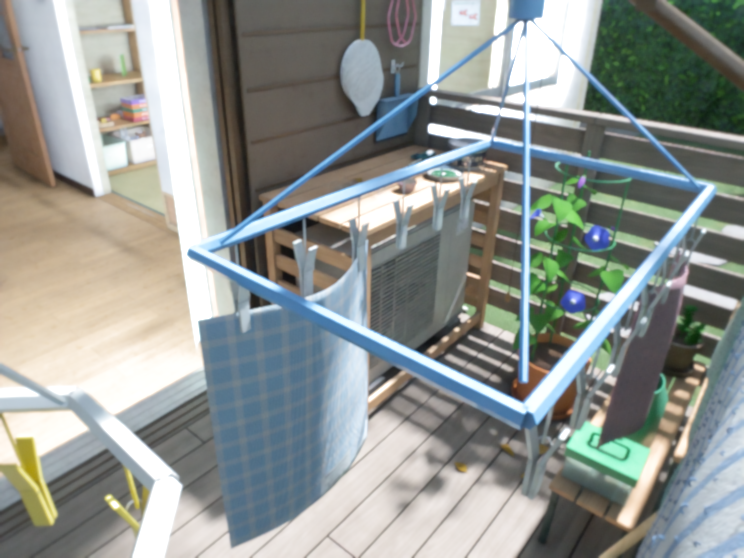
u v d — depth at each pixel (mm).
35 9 3708
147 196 4165
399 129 2412
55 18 3556
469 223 2337
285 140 1933
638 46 6258
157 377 2254
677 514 146
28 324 2581
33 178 4543
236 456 569
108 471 1808
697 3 5776
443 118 2405
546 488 1782
